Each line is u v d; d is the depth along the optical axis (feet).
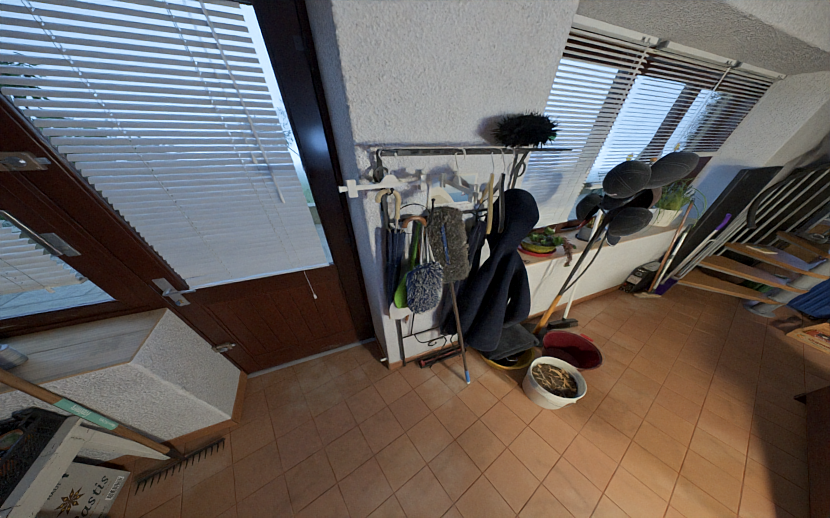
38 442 2.609
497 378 5.444
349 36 1.802
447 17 1.957
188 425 4.026
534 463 4.021
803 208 8.009
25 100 2.013
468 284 4.298
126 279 3.229
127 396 3.137
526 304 3.773
